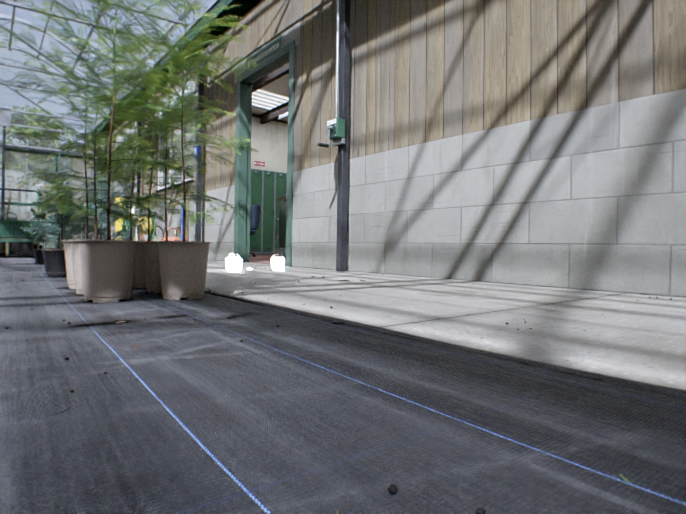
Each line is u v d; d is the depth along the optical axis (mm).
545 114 2368
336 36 3486
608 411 518
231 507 317
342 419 490
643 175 2003
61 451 393
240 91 5182
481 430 463
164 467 372
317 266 3992
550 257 2352
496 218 2604
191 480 353
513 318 1246
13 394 538
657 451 410
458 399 561
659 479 357
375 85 3407
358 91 3559
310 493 339
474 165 2720
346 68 3509
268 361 734
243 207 5252
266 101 9162
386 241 3316
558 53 2306
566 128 2280
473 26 2715
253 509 315
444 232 2900
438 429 465
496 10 2588
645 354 815
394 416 501
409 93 3135
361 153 3532
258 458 394
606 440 437
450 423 481
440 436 447
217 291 1856
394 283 2446
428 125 3001
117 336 905
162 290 1566
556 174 2324
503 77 2560
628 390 597
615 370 704
